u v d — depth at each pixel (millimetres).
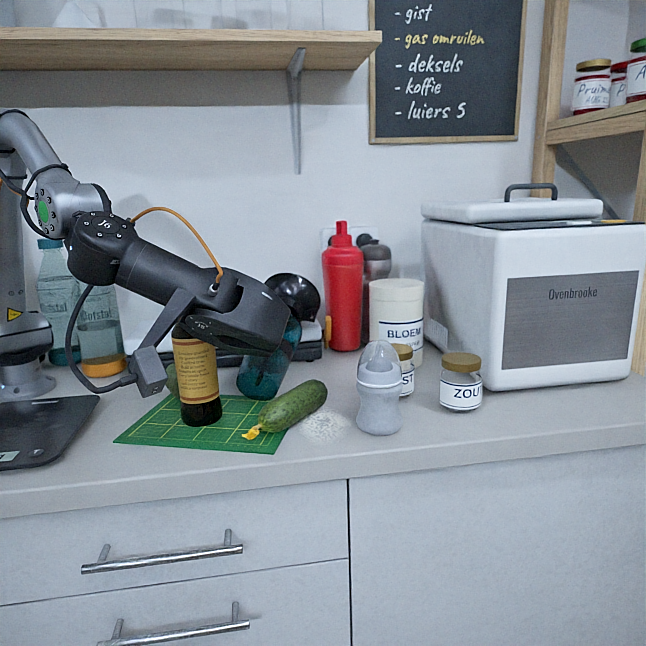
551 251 750
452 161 1171
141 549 664
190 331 627
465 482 715
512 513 743
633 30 1156
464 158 1174
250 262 1161
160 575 679
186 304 573
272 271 1175
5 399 849
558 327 784
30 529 633
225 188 1110
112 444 697
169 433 716
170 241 1122
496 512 738
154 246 601
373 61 1077
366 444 674
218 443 682
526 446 688
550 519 757
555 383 813
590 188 1223
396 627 766
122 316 1149
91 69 998
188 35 828
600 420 719
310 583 720
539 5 1110
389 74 1089
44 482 609
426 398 813
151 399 846
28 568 646
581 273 767
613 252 766
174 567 679
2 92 998
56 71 1003
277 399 709
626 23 1149
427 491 709
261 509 676
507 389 805
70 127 1033
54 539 641
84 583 664
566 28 1076
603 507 766
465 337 875
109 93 1027
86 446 694
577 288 771
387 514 709
